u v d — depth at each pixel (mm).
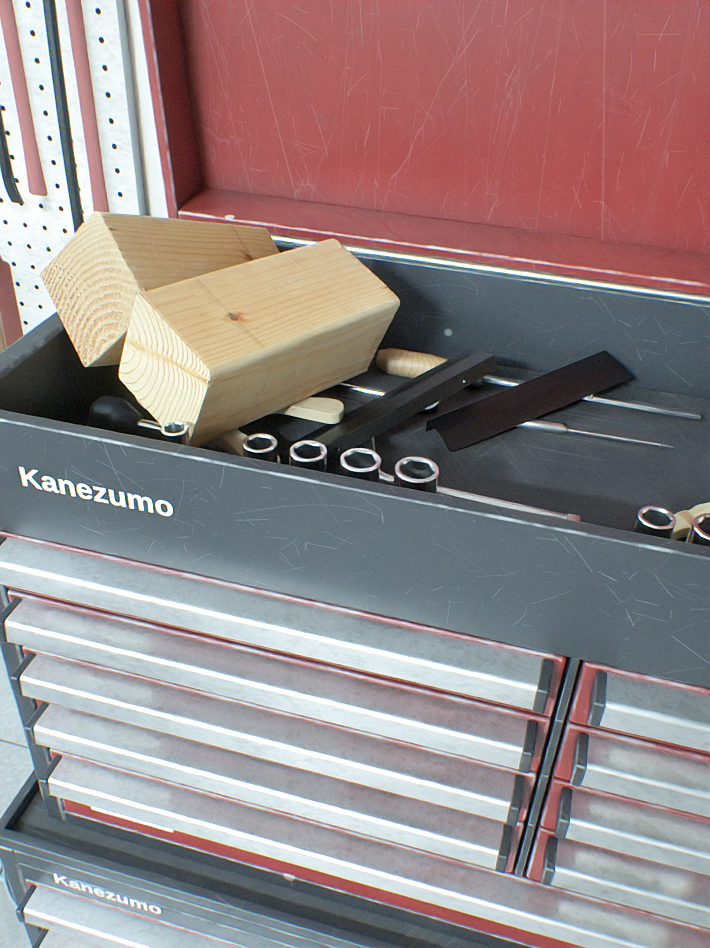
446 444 737
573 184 815
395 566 564
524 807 666
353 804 691
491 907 705
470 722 606
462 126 808
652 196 802
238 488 563
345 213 877
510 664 568
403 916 800
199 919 835
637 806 629
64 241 1006
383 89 806
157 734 737
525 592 548
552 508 679
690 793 570
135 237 675
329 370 733
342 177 872
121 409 711
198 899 813
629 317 806
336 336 695
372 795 698
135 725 744
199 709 683
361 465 614
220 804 768
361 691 625
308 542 573
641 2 707
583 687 580
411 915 796
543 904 706
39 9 865
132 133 919
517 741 595
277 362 656
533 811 668
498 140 807
